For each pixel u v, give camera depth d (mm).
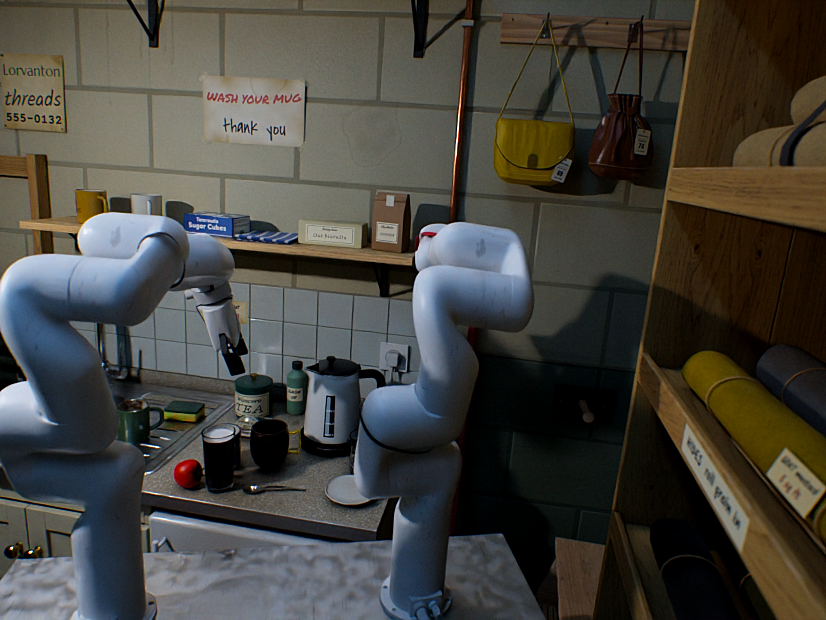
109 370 1725
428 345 777
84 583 824
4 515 1335
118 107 1642
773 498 575
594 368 1591
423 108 1512
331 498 1240
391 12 1472
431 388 806
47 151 1706
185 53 1577
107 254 775
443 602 971
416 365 1656
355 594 988
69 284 679
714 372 775
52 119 1673
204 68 1578
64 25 1614
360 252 1423
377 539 1209
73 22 1608
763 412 638
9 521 1336
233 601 951
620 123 1337
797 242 890
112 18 1588
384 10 1472
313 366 1491
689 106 872
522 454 1678
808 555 487
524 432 1664
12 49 1653
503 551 1129
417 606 922
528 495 1704
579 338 1579
